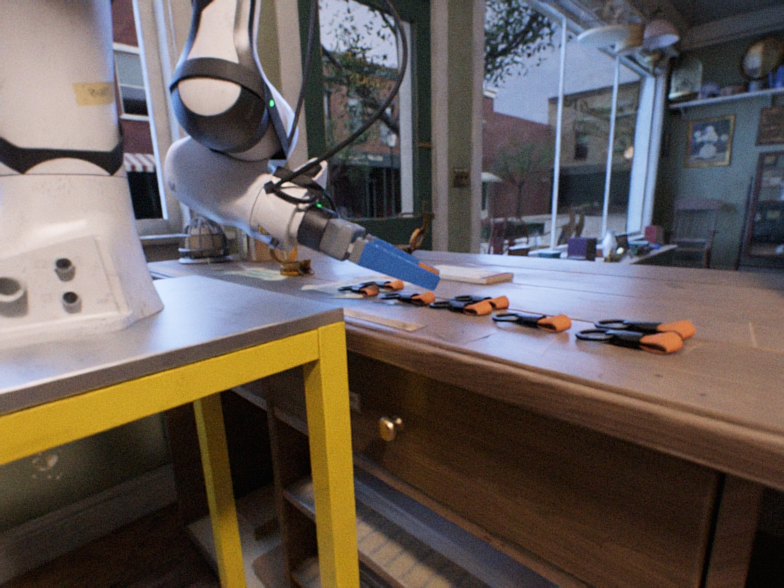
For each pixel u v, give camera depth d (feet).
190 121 1.403
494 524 1.405
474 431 1.391
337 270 2.954
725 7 15.452
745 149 17.103
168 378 1.104
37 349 1.122
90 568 4.250
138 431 4.842
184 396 1.141
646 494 1.043
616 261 11.935
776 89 15.484
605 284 2.179
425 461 1.583
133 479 4.866
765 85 16.336
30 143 1.194
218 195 1.672
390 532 2.152
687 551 1.001
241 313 1.445
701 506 0.962
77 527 4.497
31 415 0.907
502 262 3.084
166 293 1.848
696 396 0.928
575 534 1.201
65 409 0.950
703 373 1.047
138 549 4.479
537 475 1.254
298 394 2.153
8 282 1.177
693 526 0.982
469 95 8.258
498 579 1.802
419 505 2.233
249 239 3.584
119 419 1.033
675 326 1.297
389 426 1.573
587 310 1.676
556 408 1.064
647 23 13.468
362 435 1.832
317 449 1.584
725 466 0.832
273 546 4.001
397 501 2.269
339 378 1.528
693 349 1.214
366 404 1.772
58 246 1.230
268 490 4.561
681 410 0.899
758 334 1.321
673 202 19.164
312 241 1.736
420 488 1.633
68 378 0.942
